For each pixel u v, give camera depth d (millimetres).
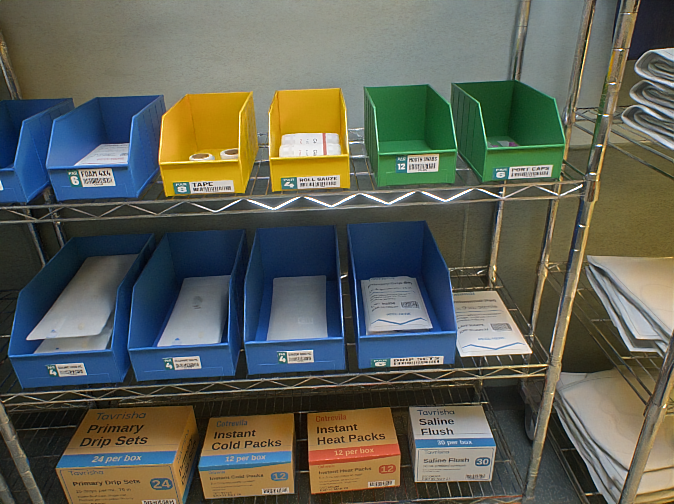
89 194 921
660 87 995
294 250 1408
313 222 1446
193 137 1140
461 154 1067
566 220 1475
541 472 1568
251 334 1176
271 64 1249
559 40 1251
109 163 983
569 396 1442
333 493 1526
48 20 1189
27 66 1232
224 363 1109
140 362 1099
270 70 1255
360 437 1348
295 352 1101
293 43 1229
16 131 1136
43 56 1223
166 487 1287
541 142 1006
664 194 1450
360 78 1272
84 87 1258
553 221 1368
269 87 1273
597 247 1519
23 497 1558
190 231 1375
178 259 1407
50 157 907
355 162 1370
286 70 1257
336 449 1316
